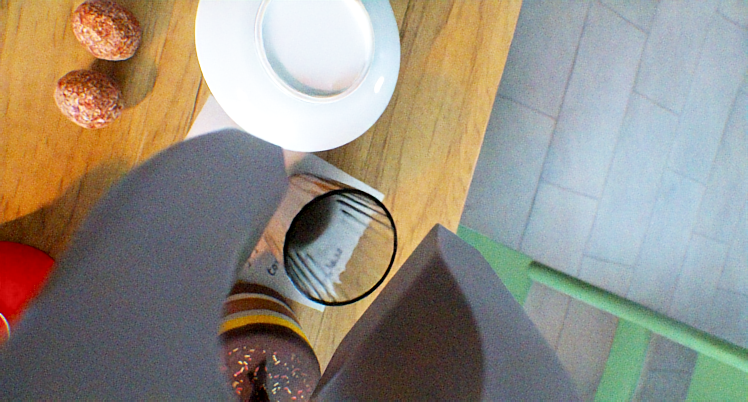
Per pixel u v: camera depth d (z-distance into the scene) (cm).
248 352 24.7
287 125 23.1
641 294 171.8
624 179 156.9
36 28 24.6
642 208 163.7
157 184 6.1
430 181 36.9
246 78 21.7
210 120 29.0
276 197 7.6
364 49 23.5
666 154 164.8
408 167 35.8
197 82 28.3
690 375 195.9
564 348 157.7
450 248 10.4
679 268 179.9
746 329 208.4
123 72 26.5
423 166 36.4
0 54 24.3
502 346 7.5
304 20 22.0
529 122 134.7
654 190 165.1
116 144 27.0
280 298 31.5
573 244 151.2
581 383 164.9
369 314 12.8
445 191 37.7
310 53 22.4
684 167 170.7
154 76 27.3
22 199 25.5
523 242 141.4
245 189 7.3
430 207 37.3
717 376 56.6
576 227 150.5
